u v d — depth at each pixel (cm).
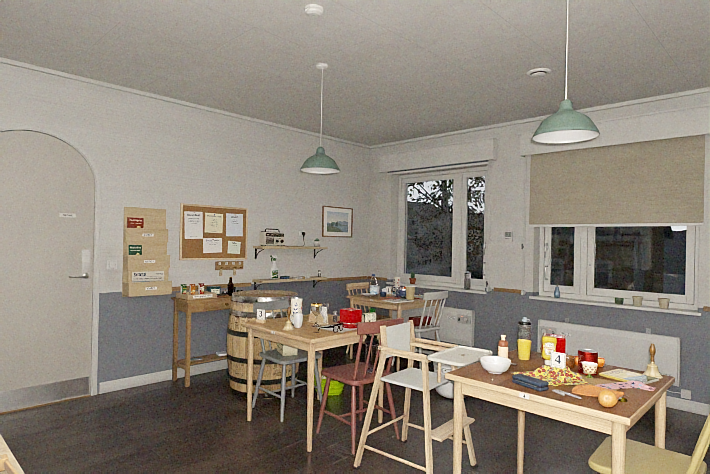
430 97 426.2
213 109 475.9
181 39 313.1
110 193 410.2
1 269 354.6
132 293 408.4
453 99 430.6
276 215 538.2
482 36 299.1
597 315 442.8
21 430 326.0
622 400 189.0
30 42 323.1
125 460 285.4
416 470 280.5
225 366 492.3
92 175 398.6
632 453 206.6
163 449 301.3
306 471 276.4
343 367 338.0
